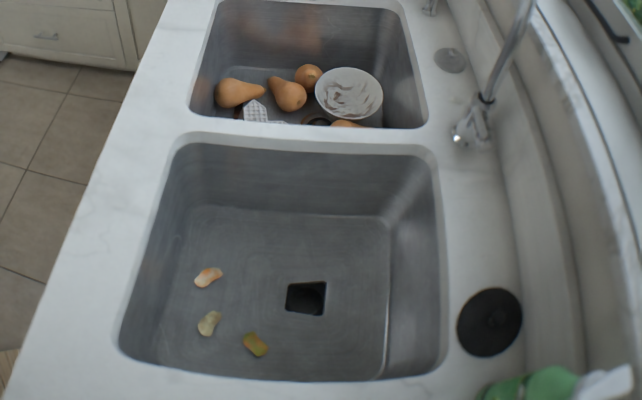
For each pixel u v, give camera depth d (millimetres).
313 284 618
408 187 614
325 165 636
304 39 992
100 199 540
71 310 399
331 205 696
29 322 1039
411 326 425
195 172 698
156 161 593
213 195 738
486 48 626
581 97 341
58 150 1683
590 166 275
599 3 404
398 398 262
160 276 577
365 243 651
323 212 712
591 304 199
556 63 394
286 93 908
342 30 958
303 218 716
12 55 2203
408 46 786
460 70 674
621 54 342
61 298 412
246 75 1047
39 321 381
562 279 255
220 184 714
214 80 957
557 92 376
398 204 642
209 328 545
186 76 735
